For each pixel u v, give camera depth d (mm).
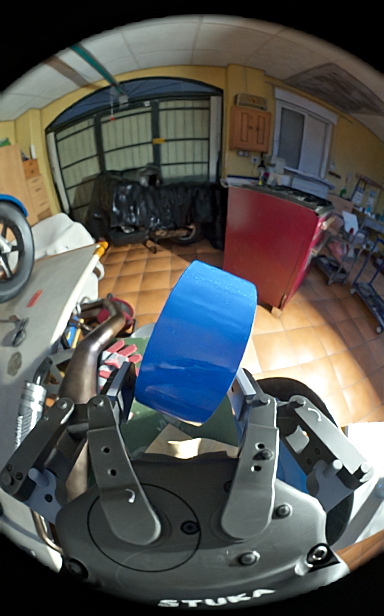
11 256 791
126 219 1517
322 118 937
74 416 56
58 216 1073
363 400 845
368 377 959
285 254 1017
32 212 1129
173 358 84
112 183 1228
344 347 1172
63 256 667
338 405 866
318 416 59
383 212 1701
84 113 741
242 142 1261
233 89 773
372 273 2048
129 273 1790
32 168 853
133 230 1835
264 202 897
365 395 867
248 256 1254
